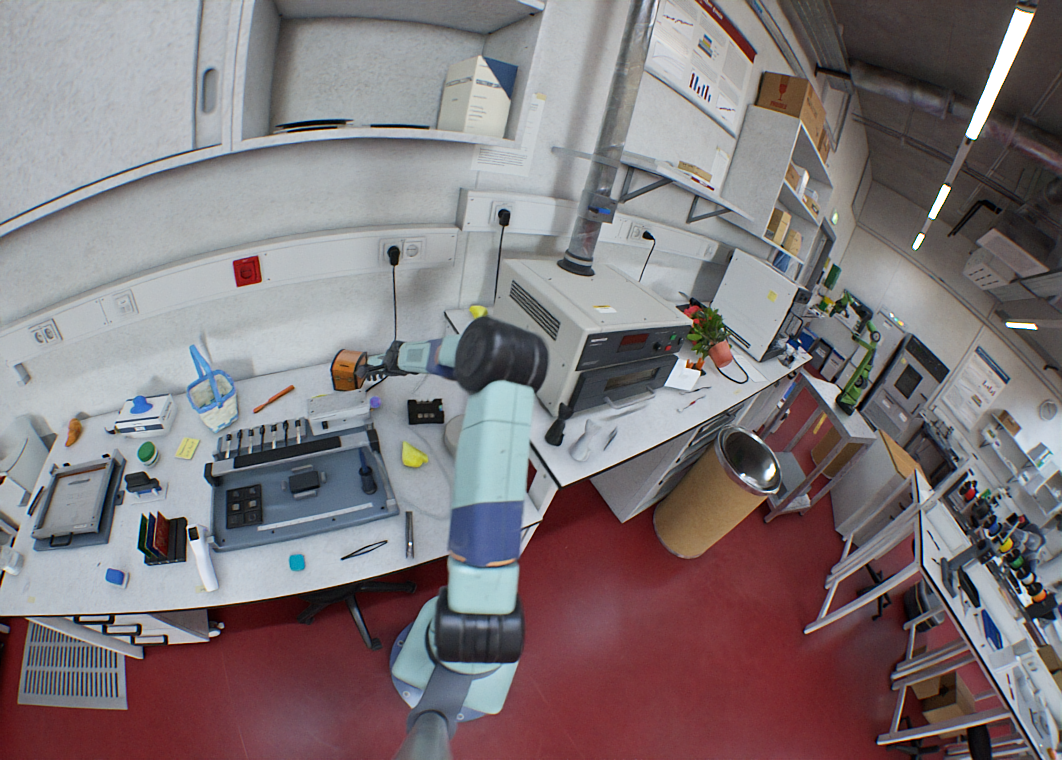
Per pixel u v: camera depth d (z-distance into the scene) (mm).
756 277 1392
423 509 776
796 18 621
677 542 1524
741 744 695
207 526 557
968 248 1358
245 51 233
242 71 257
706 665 1065
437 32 528
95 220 334
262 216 682
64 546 267
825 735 575
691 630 1220
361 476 706
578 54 715
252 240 707
